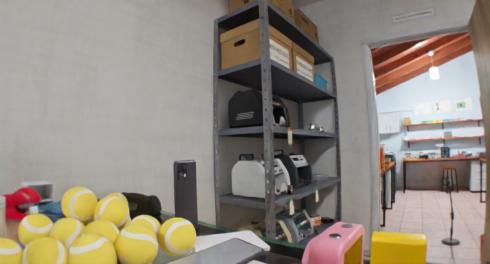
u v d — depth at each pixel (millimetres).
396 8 1796
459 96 4798
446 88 4994
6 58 628
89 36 872
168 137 1163
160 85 1143
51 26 749
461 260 1711
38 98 718
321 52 1988
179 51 1246
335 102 2099
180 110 1232
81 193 384
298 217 1609
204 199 1314
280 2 1460
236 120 1346
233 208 1495
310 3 2291
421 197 4390
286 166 1562
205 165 1341
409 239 261
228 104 1393
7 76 633
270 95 1191
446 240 2143
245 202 1232
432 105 5202
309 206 2230
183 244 370
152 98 1105
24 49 676
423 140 5310
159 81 1140
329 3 2185
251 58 1276
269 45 1223
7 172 621
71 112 813
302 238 1545
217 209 1349
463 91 4739
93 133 877
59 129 774
